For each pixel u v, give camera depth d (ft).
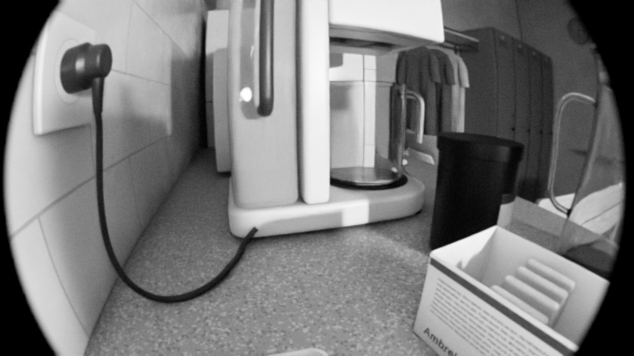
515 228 1.026
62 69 0.375
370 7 0.916
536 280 0.390
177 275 0.783
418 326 0.546
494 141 0.747
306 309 0.670
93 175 0.634
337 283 0.781
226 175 1.992
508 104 6.319
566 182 6.935
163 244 0.970
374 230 1.115
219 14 3.015
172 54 1.652
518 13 7.486
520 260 0.520
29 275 0.269
